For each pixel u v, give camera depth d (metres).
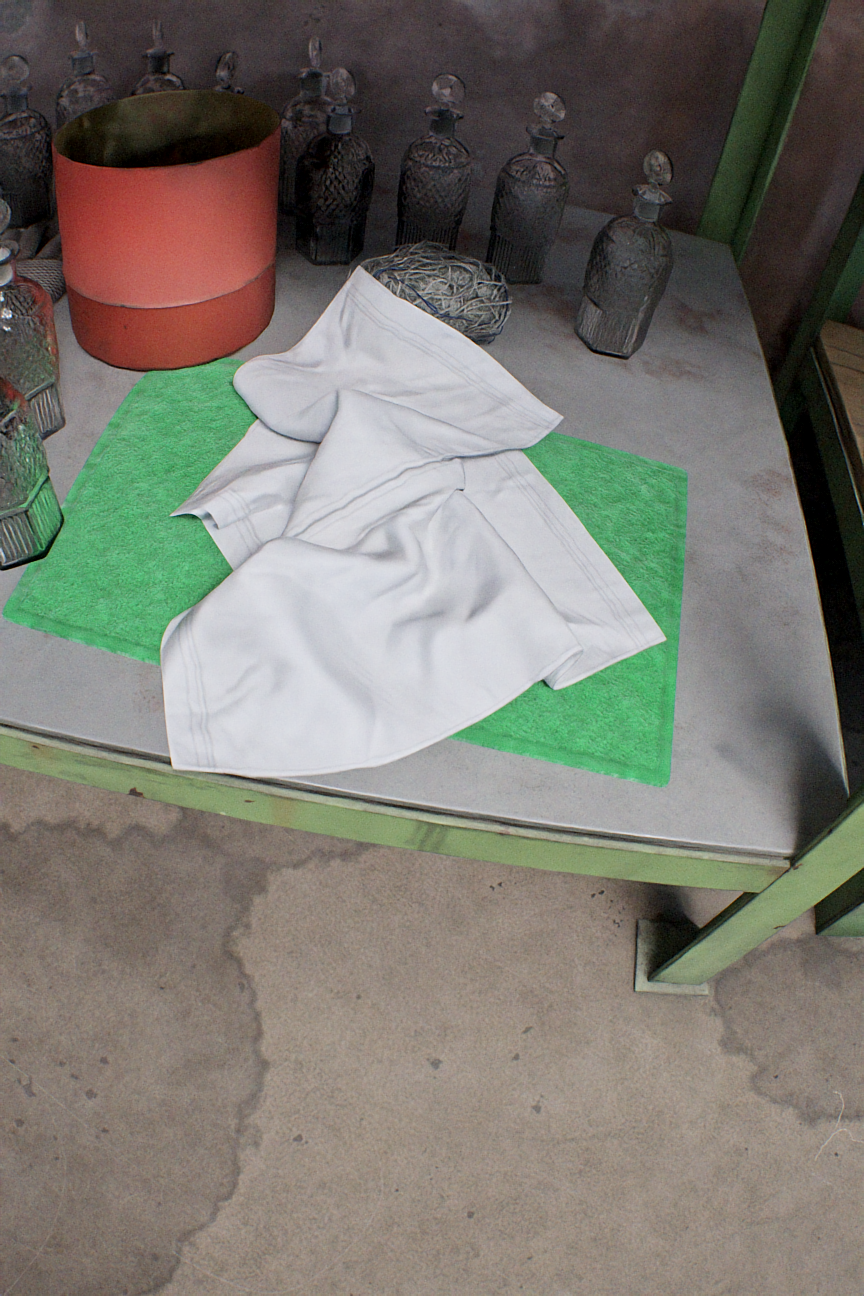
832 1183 0.545
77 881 0.636
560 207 0.670
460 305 0.629
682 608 0.541
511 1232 0.518
